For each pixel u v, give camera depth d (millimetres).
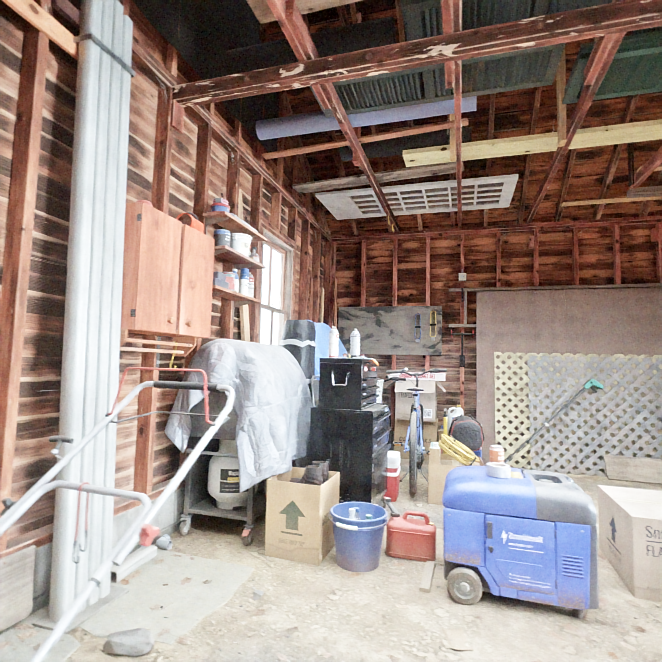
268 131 3307
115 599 1858
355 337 3025
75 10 1904
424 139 3539
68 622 976
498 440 4691
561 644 1646
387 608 1859
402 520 2399
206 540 2512
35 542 1763
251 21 3555
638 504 2220
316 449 2760
